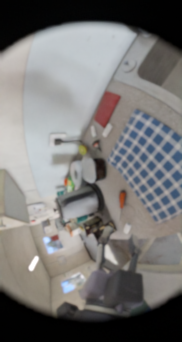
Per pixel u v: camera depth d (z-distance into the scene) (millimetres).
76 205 373
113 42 111
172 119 146
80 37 84
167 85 196
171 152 165
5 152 331
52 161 573
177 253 595
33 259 1783
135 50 119
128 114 249
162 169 191
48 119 327
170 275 106
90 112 388
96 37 90
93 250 3017
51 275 2175
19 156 405
